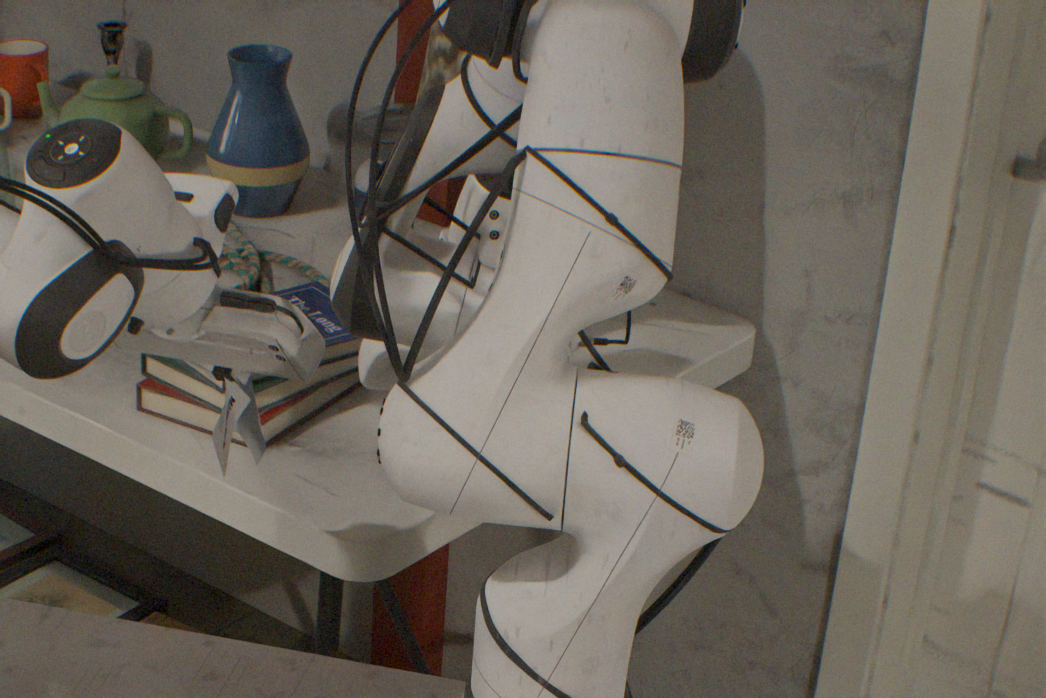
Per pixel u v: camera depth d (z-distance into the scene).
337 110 2.617
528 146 1.318
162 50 2.773
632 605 1.401
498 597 1.425
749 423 1.345
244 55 2.462
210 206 1.527
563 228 1.305
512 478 1.336
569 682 1.422
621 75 1.288
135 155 1.402
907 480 2.305
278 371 1.595
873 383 2.265
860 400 2.302
